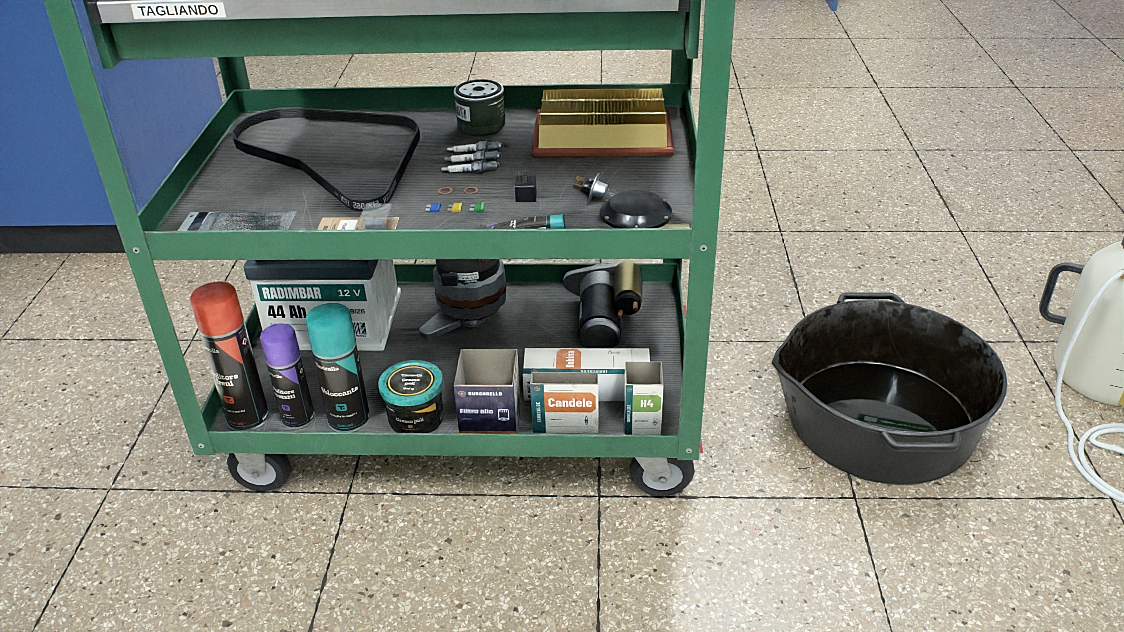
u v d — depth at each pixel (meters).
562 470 1.574
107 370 1.821
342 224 1.289
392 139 1.496
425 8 1.029
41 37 1.839
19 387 1.787
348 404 1.435
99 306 1.995
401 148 1.470
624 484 1.544
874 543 1.430
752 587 1.373
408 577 1.407
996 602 1.336
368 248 1.214
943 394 1.687
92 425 1.695
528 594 1.376
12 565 1.441
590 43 1.080
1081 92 2.718
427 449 1.416
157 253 1.232
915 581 1.371
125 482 1.579
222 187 1.387
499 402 1.401
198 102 2.367
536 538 1.460
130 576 1.420
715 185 1.137
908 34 3.115
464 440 1.402
